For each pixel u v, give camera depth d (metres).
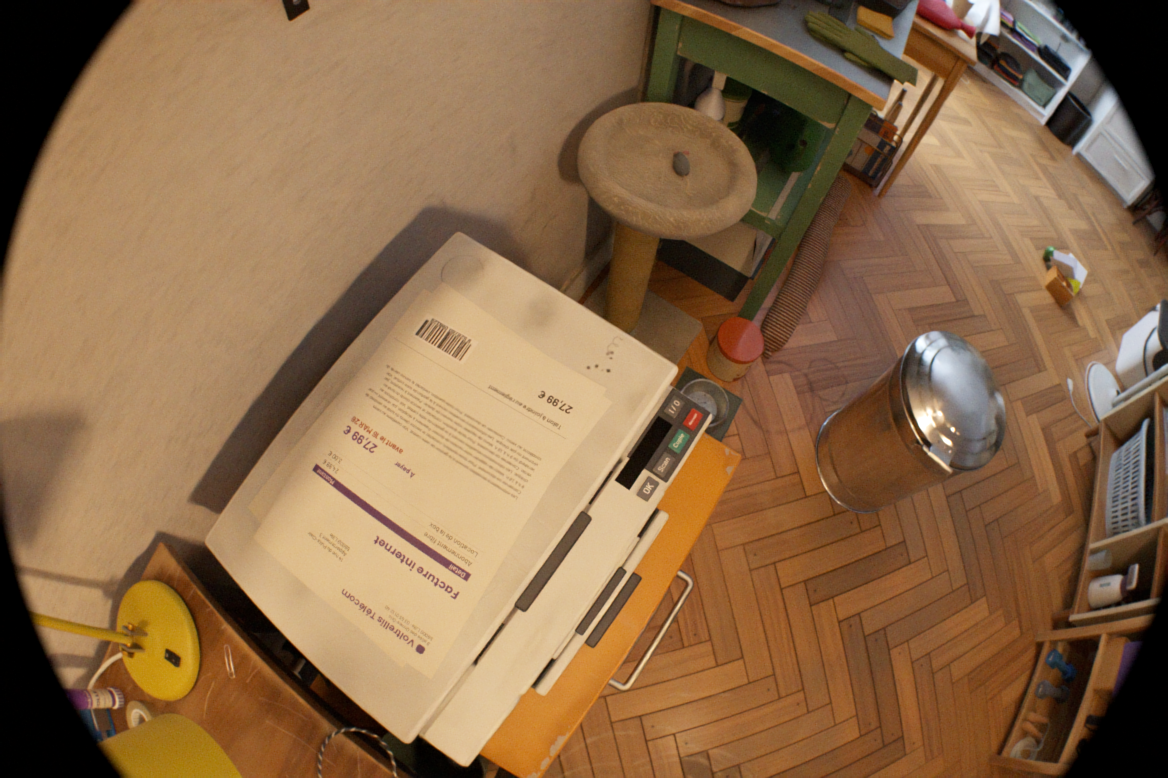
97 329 0.274
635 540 0.540
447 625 0.408
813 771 0.974
